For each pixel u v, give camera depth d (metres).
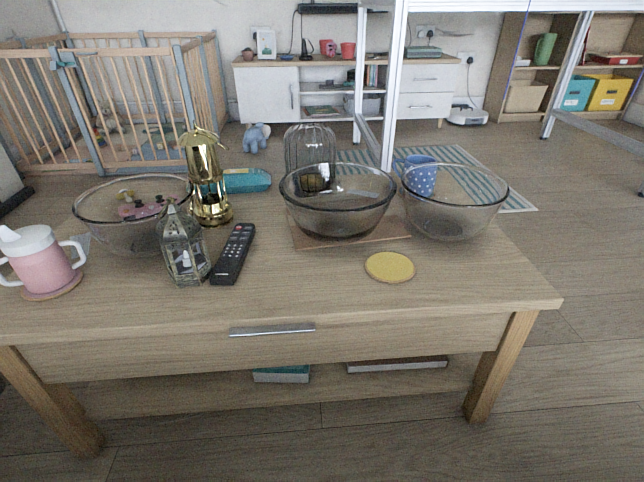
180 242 0.579
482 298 0.605
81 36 2.540
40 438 0.836
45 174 2.075
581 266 1.362
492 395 0.790
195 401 0.785
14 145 2.080
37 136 2.253
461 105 3.043
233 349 0.640
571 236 1.533
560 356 1.021
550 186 1.940
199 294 0.616
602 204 1.769
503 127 2.828
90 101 2.780
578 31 2.191
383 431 0.846
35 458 0.799
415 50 2.506
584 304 1.193
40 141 2.277
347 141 2.565
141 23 2.578
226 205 0.813
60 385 0.693
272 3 2.576
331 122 2.961
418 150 2.394
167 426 0.858
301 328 0.571
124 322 0.563
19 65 2.084
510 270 0.667
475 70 2.958
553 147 2.445
